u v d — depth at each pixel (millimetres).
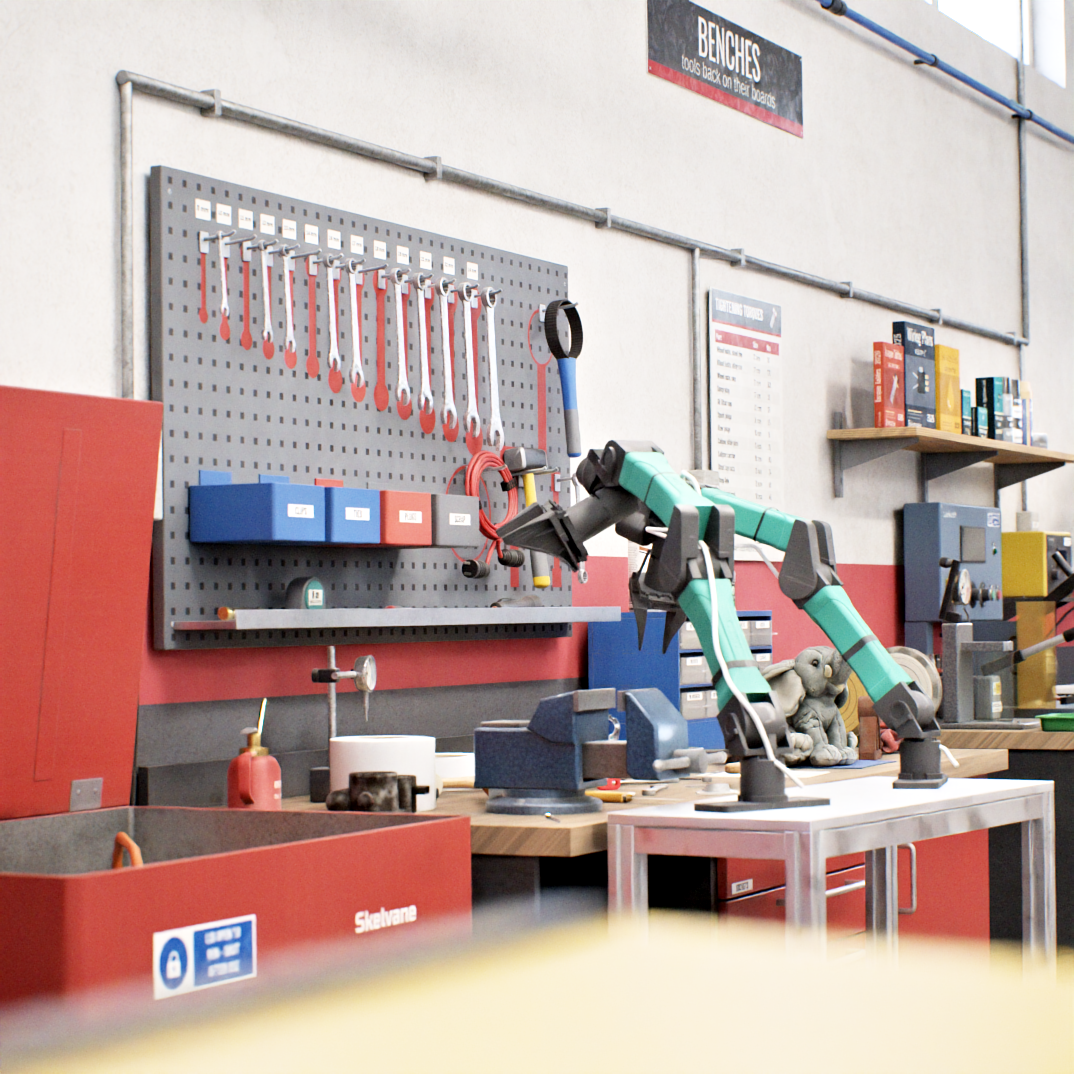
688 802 3789
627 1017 493
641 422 5520
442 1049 456
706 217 5853
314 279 4312
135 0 3942
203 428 4017
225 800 4055
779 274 6196
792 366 6296
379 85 4583
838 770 4741
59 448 3583
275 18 4288
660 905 4180
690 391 5752
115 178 3888
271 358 4192
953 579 6331
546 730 3815
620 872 3612
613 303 5412
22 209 3690
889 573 6878
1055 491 8286
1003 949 6105
